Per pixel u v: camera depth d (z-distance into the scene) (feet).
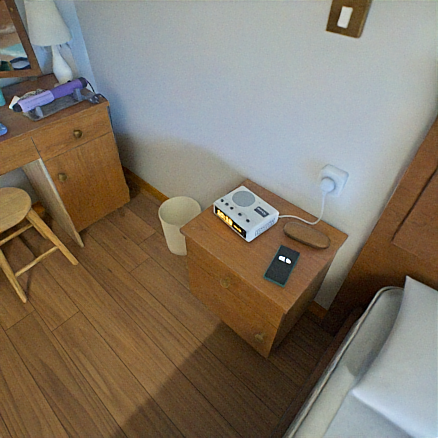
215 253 3.350
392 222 2.966
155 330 4.680
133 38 4.446
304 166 3.545
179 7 3.574
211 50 3.584
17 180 5.762
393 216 2.925
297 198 3.886
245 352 4.471
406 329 2.404
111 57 5.098
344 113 2.894
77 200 5.067
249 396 4.077
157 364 4.340
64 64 4.507
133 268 5.456
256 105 3.556
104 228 6.103
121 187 5.650
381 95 2.595
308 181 3.620
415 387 2.090
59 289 5.146
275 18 2.868
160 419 3.884
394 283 3.336
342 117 2.928
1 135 3.857
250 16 3.028
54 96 4.240
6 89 4.769
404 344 2.316
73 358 4.382
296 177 3.715
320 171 3.276
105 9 4.537
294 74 3.032
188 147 4.941
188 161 5.156
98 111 4.562
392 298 2.945
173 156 5.400
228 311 3.991
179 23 3.701
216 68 3.675
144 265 5.503
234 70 3.508
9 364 4.315
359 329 2.792
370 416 2.250
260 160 3.981
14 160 4.018
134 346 4.510
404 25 2.244
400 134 2.654
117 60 5.024
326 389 2.419
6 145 3.821
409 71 2.370
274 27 2.920
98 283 5.235
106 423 3.847
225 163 4.508
